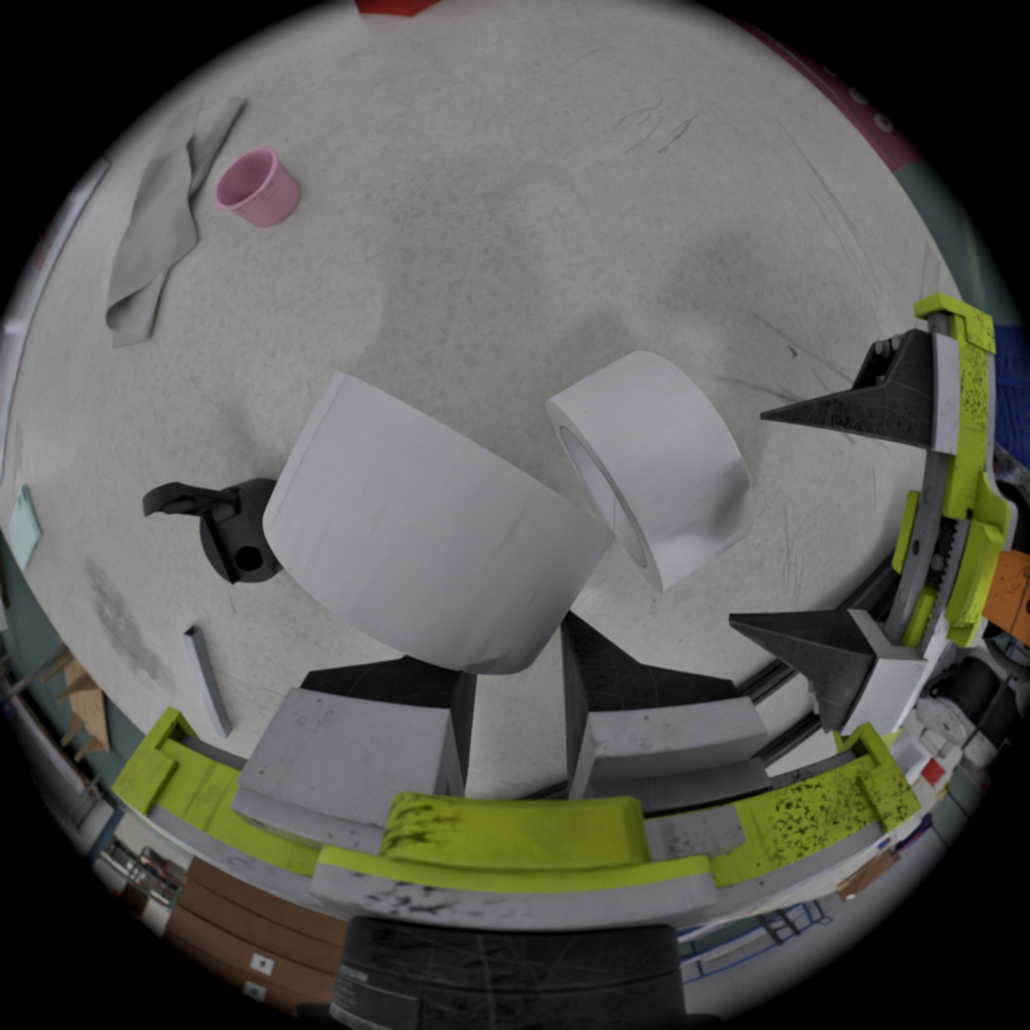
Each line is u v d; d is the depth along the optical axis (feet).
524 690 0.903
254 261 0.599
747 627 0.393
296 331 0.656
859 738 0.193
